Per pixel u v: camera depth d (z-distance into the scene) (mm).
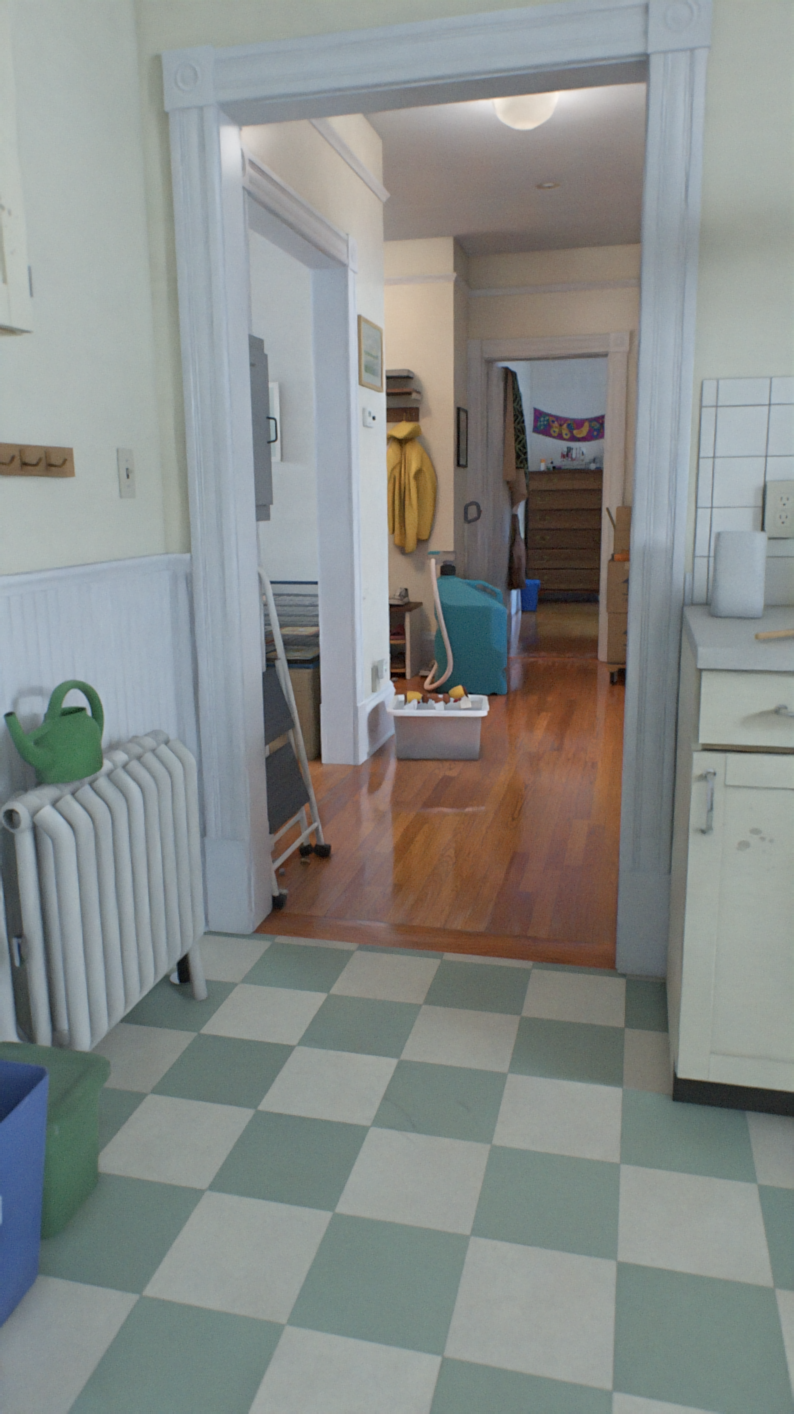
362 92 2178
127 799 1946
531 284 6439
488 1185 1672
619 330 6363
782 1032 1743
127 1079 1990
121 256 2244
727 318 2085
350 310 3911
